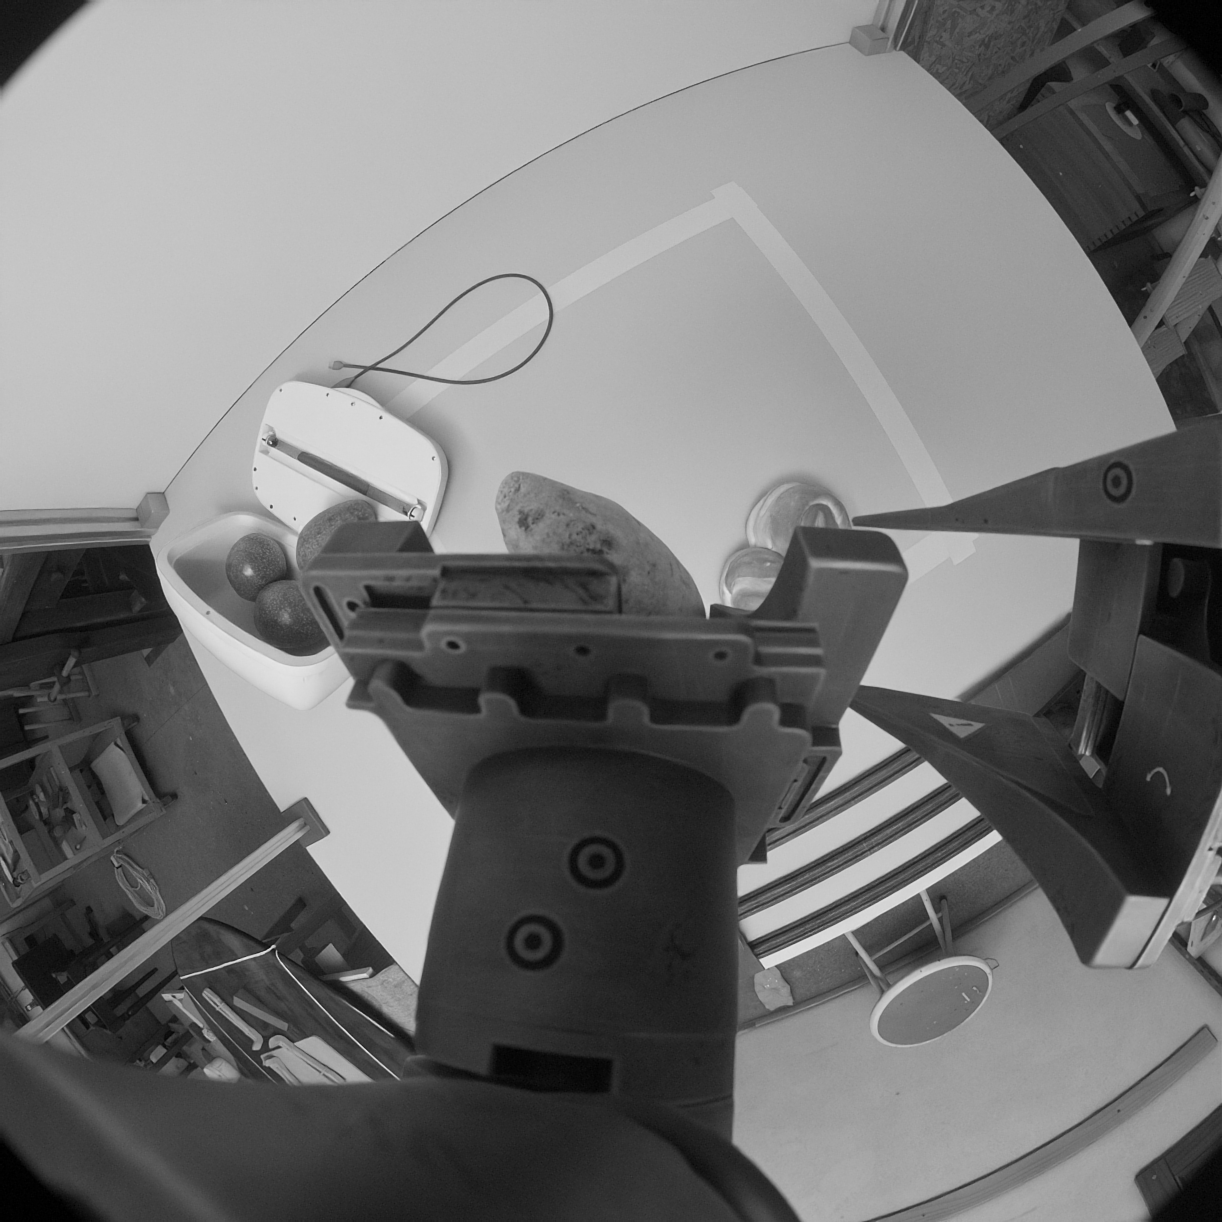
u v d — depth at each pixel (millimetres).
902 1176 635
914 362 456
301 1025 691
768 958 567
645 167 458
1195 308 470
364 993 692
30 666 796
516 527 157
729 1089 59
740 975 543
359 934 930
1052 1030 759
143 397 417
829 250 449
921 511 126
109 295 272
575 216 476
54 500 406
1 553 339
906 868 518
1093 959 58
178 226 272
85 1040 1493
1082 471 79
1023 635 476
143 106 142
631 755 86
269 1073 764
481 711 83
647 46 345
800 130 426
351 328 523
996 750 116
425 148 375
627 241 475
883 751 513
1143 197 600
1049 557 461
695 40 351
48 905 2110
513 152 442
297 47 186
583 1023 56
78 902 2101
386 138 336
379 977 688
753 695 76
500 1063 54
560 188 473
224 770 1583
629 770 84
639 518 514
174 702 1583
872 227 437
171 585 407
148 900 1852
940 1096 806
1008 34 484
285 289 445
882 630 95
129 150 167
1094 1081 532
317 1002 667
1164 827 60
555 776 83
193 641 611
